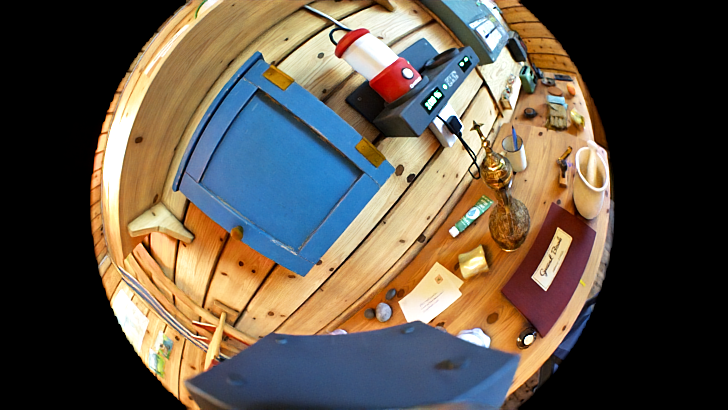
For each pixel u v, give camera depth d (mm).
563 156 174
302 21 217
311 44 251
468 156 445
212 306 382
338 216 294
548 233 174
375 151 273
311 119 233
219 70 198
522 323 143
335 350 55
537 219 226
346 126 249
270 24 189
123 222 89
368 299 518
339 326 538
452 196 478
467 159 448
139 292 224
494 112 426
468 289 298
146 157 131
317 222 296
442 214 481
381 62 215
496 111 427
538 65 332
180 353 251
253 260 375
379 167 284
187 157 183
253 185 247
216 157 214
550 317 83
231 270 366
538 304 126
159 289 293
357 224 415
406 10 241
